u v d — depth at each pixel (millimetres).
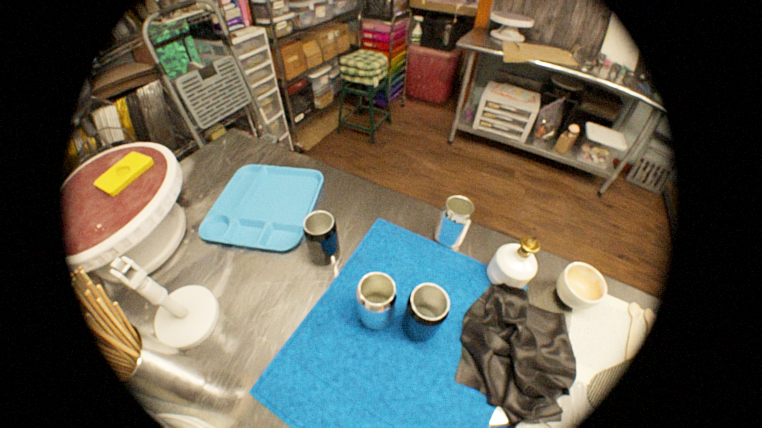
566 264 568
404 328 456
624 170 2207
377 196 713
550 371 414
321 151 2363
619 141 1738
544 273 555
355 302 513
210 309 479
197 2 1072
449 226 546
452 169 2199
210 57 1566
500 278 503
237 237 618
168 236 584
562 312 494
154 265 544
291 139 2480
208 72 1210
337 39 2193
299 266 570
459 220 527
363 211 677
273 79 1857
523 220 1829
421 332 414
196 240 613
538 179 2122
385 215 668
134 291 517
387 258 580
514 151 2378
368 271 558
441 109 2885
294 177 760
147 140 1172
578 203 1940
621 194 2010
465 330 461
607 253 1627
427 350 453
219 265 569
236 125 1656
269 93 1844
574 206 1919
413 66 2789
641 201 1955
